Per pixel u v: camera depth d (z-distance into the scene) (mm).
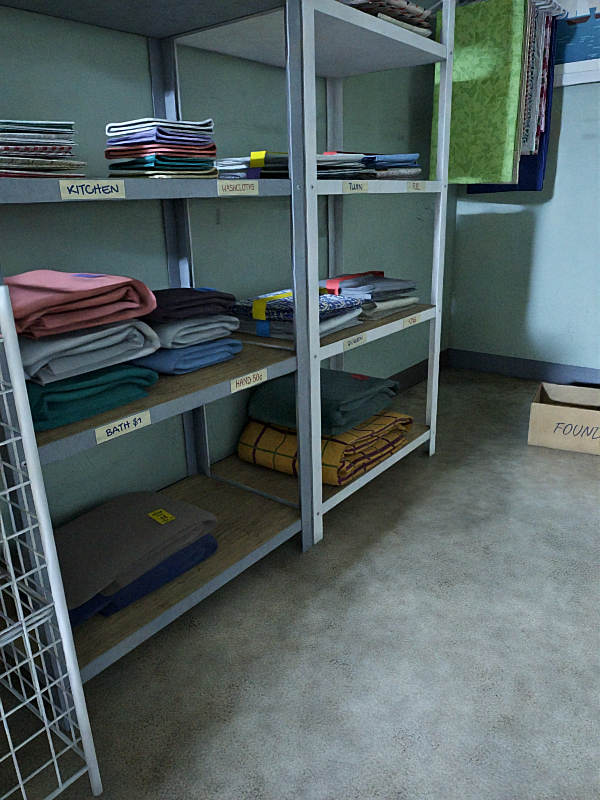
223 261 1697
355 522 1654
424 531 1601
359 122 2101
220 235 1670
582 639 1197
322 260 2071
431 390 2021
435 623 1256
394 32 1437
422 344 2819
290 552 1522
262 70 1684
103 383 1029
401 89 2281
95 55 1281
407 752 964
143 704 1070
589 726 1000
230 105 1613
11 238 1210
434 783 911
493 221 2767
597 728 995
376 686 1098
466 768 933
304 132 1237
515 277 2775
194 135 1108
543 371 2810
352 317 1627
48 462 903
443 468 1963
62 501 1416
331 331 1569
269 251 1845
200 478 1714
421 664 1147
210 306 1276
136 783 923
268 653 1186
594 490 1791
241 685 1108
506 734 991
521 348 2848
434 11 2375
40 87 1201
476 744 974
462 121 2214
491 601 1318
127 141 1076
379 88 2162
